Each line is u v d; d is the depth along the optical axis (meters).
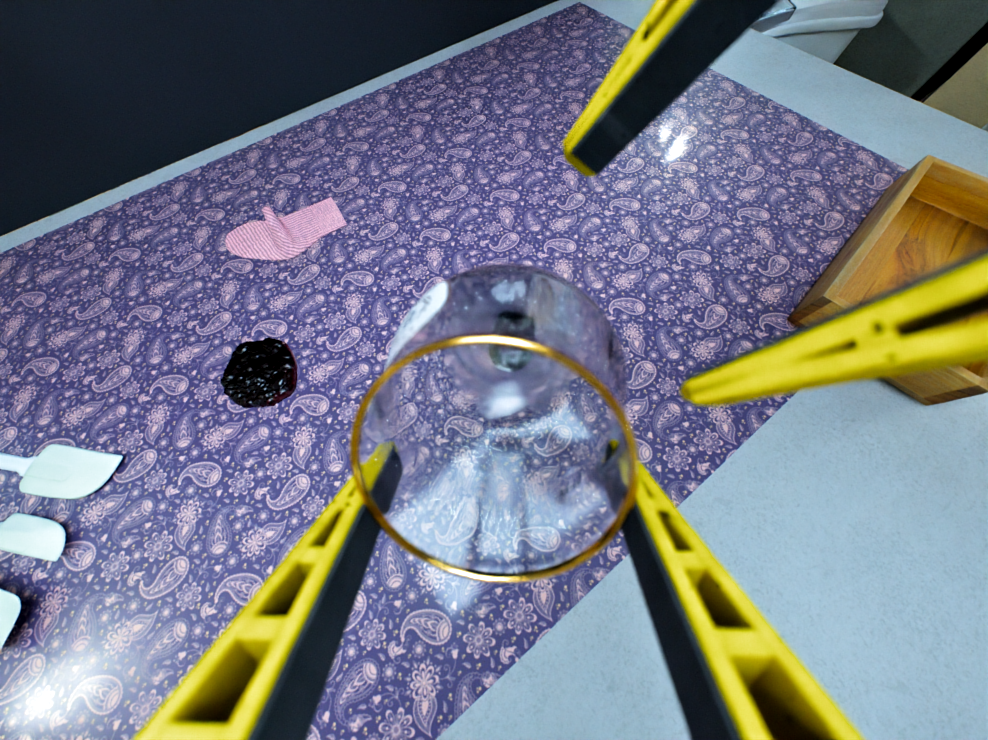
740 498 0.312
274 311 0.416
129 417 0.365
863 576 0.284
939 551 0.290
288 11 0.497
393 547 0.304
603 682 0.262
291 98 0.574
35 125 0.436
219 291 0.431
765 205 0.458
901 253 0.404
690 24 0.065
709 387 0.054
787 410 0.344
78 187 0.500
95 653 0.280
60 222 0.498
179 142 0.530
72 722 0.263
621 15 0.689
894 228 0.421
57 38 0.399
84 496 0.328
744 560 0.292
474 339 0.060
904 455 0.323
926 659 0.261
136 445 0.352
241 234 0.465
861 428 0.334
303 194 0.500
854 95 0.553
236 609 0.289
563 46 0.644
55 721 0.263
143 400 0.373
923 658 0.261
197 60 0.478
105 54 0.428
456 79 0.611
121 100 0.464
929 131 0.511
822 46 1.052
